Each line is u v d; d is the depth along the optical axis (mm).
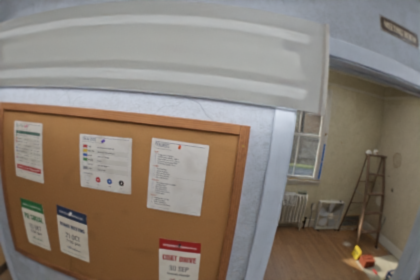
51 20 690
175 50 672
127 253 786
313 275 2604
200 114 738
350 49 690
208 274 790
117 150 741
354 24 690
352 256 2987
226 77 660
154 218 766
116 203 763
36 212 779
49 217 780
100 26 610
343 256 3015
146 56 621
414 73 689
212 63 675
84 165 749
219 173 744
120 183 753
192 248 776
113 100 737
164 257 783
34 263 832
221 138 732
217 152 737
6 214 805
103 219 772
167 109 738
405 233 2698
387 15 677
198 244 774
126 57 621
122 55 624
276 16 601
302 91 625
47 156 750
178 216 763
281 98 716
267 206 756
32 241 798
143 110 740
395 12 672
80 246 789
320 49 609
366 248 3180
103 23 609
